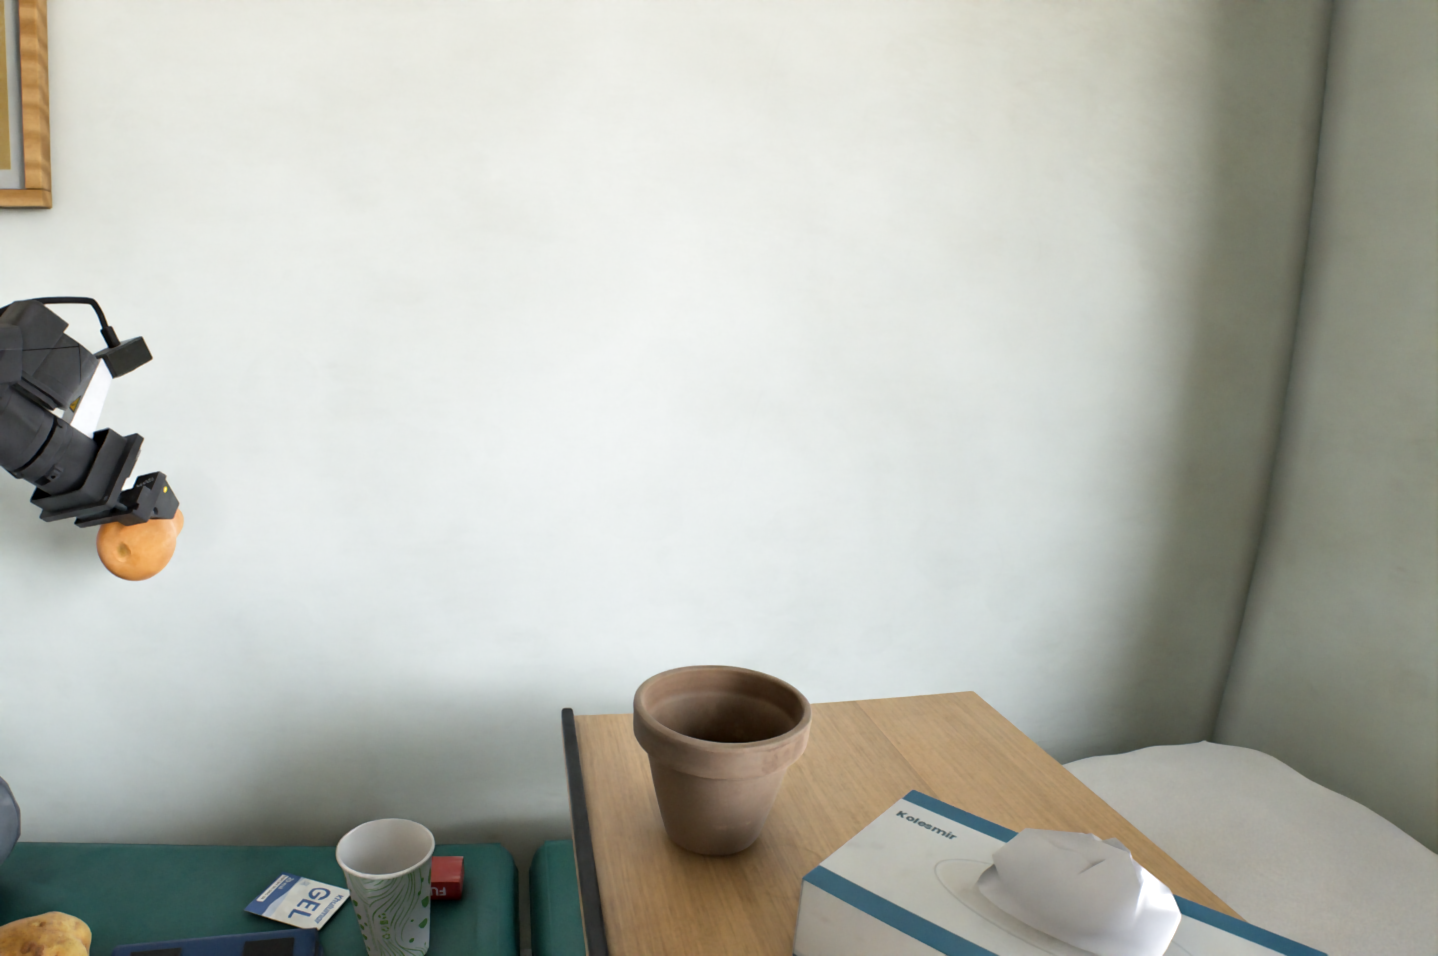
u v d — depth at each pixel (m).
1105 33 0.834
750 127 0.776
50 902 0.602
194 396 0.715
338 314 0.731
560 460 0.810
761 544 0.879
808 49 0.770
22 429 0.514
